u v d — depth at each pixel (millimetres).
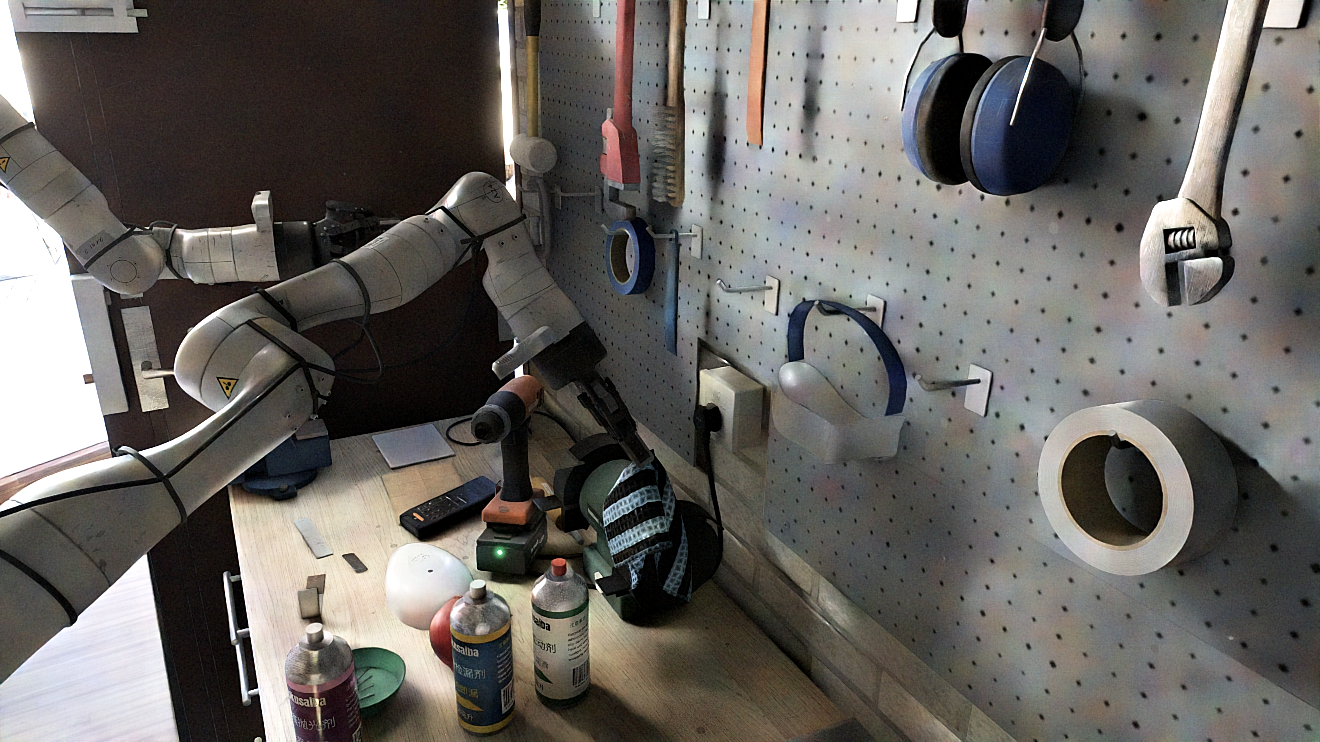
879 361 896
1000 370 759
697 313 1213
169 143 1543
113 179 1520
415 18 1675
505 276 966
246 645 1913
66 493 599
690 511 1130
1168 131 599
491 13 1741
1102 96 637
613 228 1313
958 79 673
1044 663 767
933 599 880
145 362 1623
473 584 978
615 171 1227
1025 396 740
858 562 979
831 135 907
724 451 1255
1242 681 613
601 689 1093
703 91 1111
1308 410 548
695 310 1217
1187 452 568
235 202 1625
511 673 1016
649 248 1254
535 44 1476
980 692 842
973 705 887
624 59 1184
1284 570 576
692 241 1188
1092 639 718
